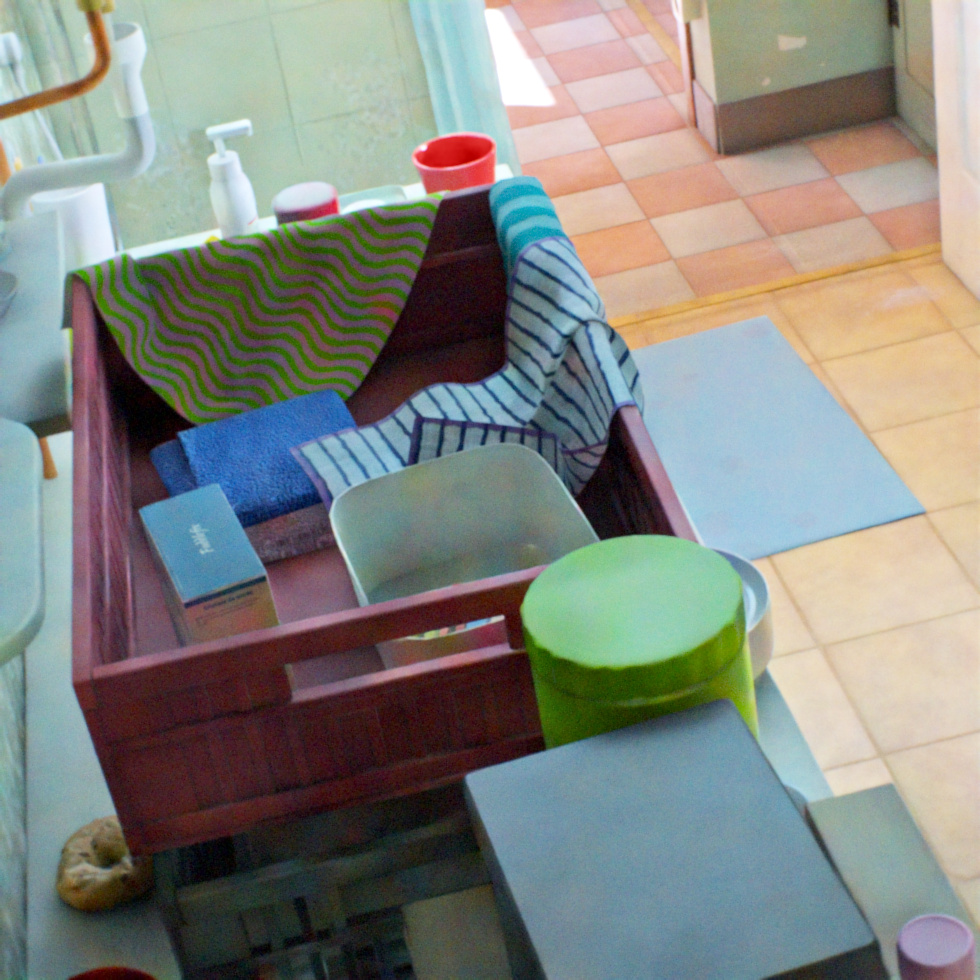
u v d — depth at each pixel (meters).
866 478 3.404
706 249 4.167
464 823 1.156
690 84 4.599
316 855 1.153
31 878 1.603
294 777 1.156
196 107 3.524
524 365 1.419
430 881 1.227
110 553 1.311
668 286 4.063
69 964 1.518
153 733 1.120
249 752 1.141
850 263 4.021
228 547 1.198
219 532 1.212
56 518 2.035
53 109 3.478
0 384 1.521
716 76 4.423
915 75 4.352
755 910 0.824
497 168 2.553
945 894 1.075
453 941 1.102
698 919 0.825
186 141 3.552
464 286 1.560
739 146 4.509
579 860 0.863
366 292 1.535
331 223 1.511
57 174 2.267
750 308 3.942
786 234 4.167
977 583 3.137
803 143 4.511
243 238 1.510
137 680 1.099
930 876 1.087
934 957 0.882
